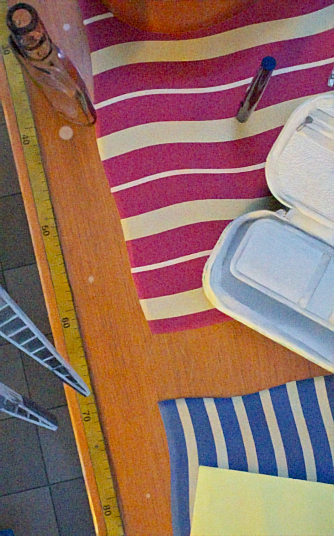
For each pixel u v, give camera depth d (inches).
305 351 19.72
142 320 21.49
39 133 21.77
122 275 21.56
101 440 21.26
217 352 21.44
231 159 21.71
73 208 21.66
